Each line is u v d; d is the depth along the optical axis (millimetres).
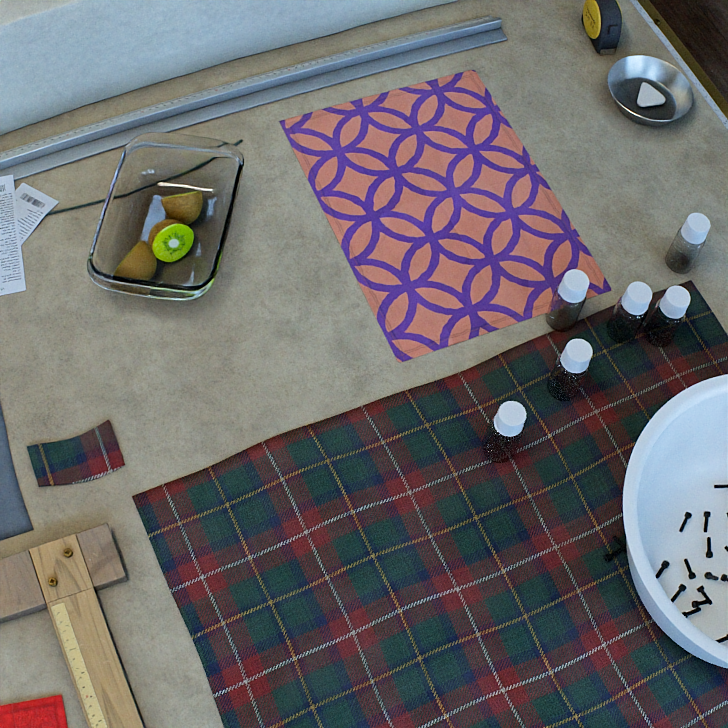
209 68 1463
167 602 1112
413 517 1173
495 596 1136
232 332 1269
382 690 1081
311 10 1446
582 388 1260
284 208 1357
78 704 1054
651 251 1362
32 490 1160
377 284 1311
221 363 1249
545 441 1225
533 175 1406
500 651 1107
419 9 1539
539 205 1383
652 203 1399
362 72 1469
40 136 1392
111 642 1072
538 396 1252
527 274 1331
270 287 1301
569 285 1227
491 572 1148
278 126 1420
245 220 1345
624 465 1216
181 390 1229
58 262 1300
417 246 1341
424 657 1100
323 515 1168
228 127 1414
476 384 1254
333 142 1411
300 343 1267
